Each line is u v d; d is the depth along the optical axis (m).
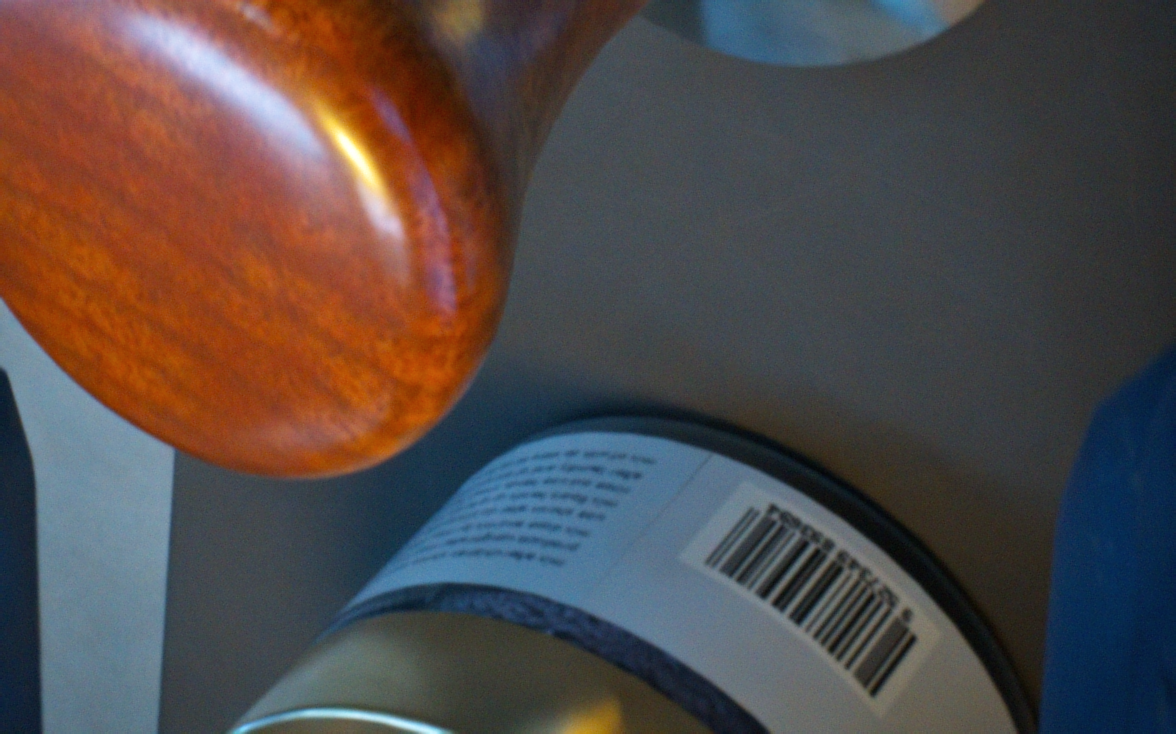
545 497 0.308
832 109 0.285
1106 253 0.276
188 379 0.208
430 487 0.344
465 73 0.197
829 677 0.291
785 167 0.292
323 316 0.197
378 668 0.289
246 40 0.190
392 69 0.191
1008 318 0.286
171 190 0.198
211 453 0.213
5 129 0.205
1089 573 0.096
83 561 1.802
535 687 0.282
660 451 0.309
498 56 0.205
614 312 0.314
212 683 0.385
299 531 0.360
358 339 0.197
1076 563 0.097
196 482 0.366
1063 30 0.267
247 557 0.368
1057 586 0.099
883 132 0.283
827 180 0.290
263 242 0.196
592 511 0.303
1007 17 0.269
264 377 0.203
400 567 0.310
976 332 0.289
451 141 0.193
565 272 0.315
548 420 0.327
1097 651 0.097
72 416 1.737
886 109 0.282
